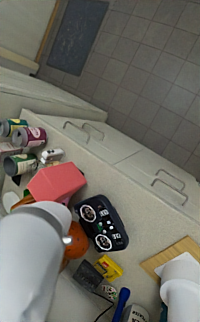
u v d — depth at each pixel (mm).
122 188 466
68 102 856
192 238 398
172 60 1107
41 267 99
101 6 1253
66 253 416
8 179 703
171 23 1061
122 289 511
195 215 483
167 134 1212
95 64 1372
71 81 1501
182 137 1168
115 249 454
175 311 291
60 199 383
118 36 1244
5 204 699
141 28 1157
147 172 656
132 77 1256
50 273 106
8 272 79
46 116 709
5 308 70
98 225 468
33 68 1606
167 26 1076
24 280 83
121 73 1288
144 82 1223
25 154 566
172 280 350
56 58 1530
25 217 137
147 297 485
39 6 1341
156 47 1137
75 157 520
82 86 1459
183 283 339
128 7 1168
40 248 111
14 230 113
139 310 484
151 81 1199
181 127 1160
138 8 1138
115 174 469
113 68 1310
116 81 1317
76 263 599
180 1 1011
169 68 1126
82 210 489
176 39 1067
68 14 1399
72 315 490
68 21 1410
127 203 466
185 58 1066
